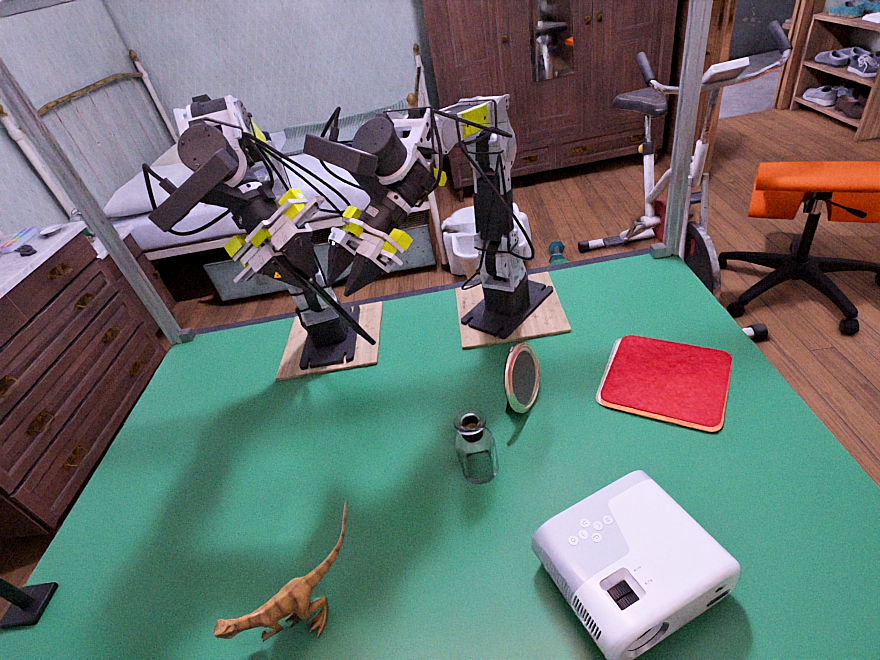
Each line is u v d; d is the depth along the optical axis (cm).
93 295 216.6
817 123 354.2
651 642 59.8
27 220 252.9
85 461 202.7
